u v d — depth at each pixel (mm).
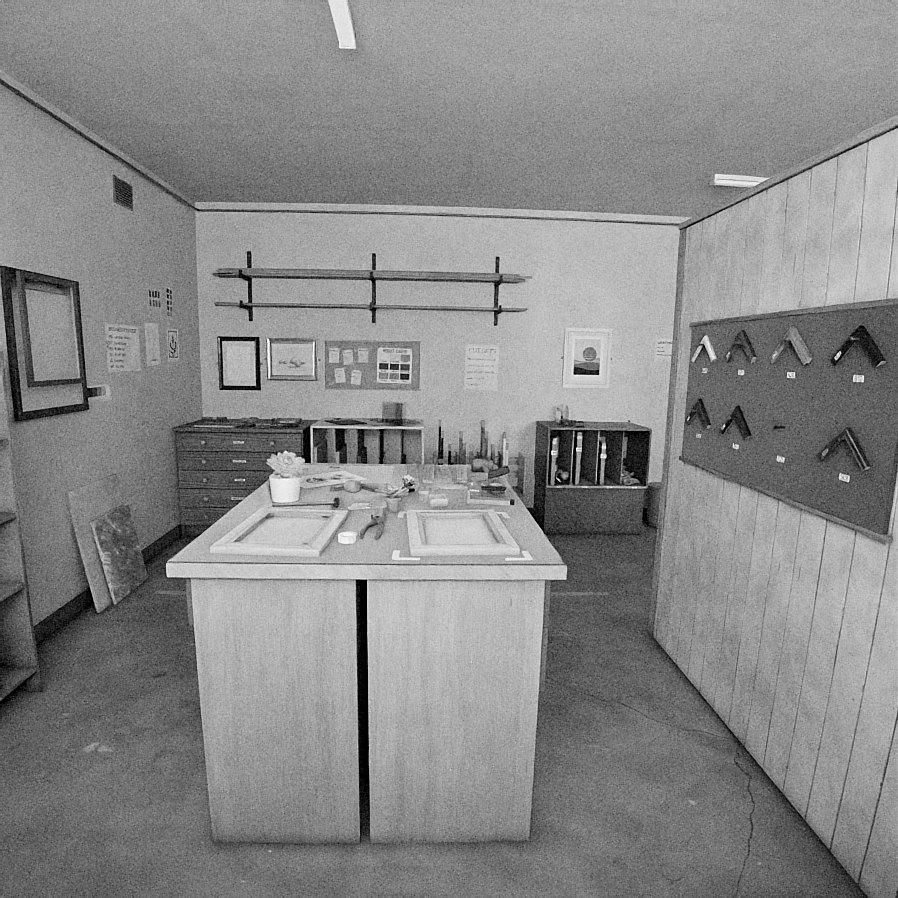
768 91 2481
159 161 3597
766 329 1955
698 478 2479
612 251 4799
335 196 4424
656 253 4817
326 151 3433
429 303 4808
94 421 3211
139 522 3763
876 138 1458
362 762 1701
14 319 2523
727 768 1957
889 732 1398
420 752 1586
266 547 1508
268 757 1570
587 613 3213
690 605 2529
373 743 1575
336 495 2170
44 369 2751
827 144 3045
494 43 2191
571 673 2584
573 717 2257
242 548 1501
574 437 4659
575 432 4631
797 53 2147
